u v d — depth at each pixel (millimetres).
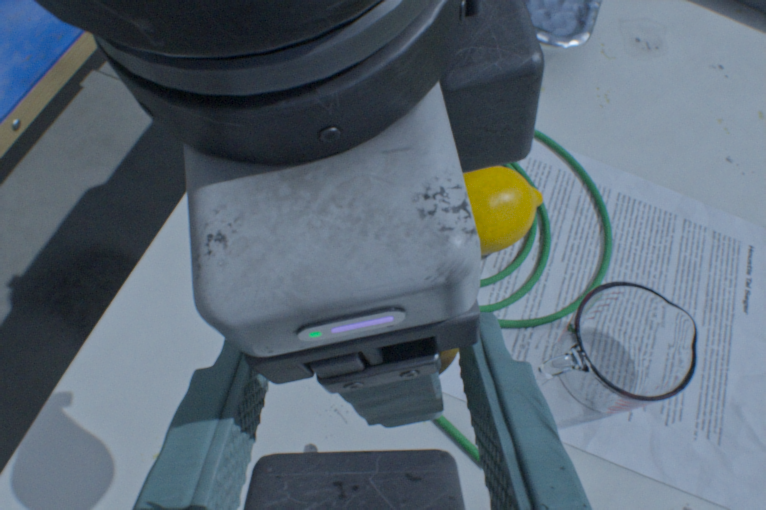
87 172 1404
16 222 1322
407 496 92
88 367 489
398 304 108
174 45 78
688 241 639
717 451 538
